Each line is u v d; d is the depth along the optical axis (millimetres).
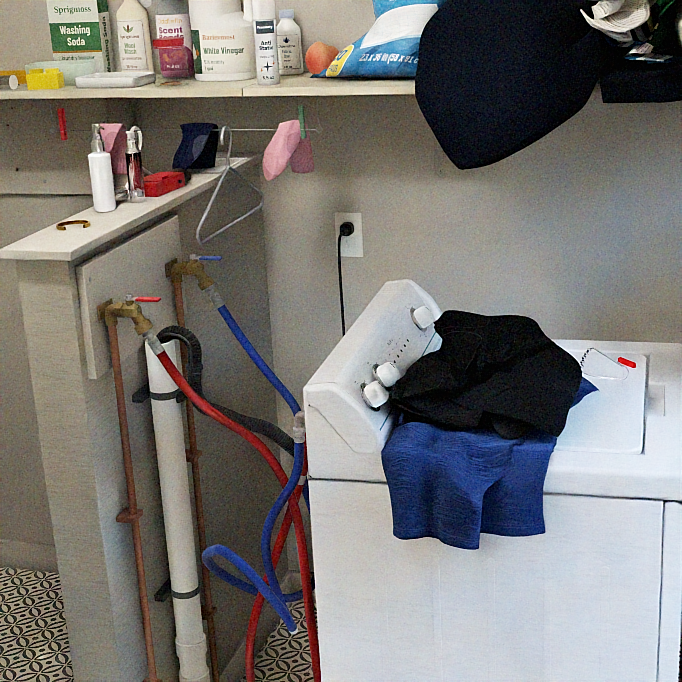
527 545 2146
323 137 3028
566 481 2087
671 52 2704
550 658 2207
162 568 2664
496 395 2209
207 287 2561
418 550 2203
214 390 2893
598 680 2199
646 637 2148
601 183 2867
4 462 3643
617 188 2860
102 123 3170
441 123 2540
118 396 2363
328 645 2316
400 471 2120
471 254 3015
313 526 2240
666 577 2101
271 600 2270
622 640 2161
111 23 3094
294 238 3138
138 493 2534
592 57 2424
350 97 2976
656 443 2157
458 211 2989
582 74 2426
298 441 2354
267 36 2720
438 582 2213
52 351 2287
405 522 2128
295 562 3457
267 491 3274
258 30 2719
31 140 3246
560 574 2149
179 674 2719
